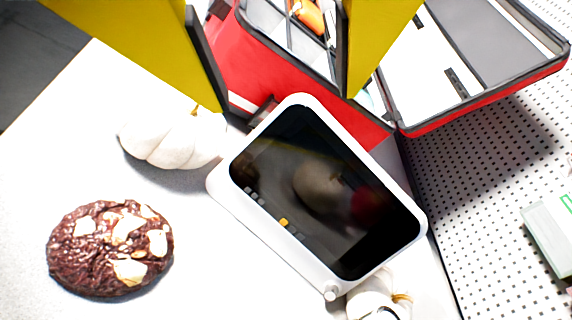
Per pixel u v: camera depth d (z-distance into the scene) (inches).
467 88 25.69
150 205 13.59
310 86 19.53
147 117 13.18
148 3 2.95
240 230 15.96
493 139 33.21
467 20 30.11
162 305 11.88
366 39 3.87
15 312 9.40
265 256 16.14
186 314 12.26
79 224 10.91
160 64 3.48
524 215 26.16
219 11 17.33
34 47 52.17
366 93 25.87
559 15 34.70
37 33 53.89
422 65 29.56
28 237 10.47
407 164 43.80
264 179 15.10
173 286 12.47
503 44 26.42
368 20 3.66
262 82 18.65
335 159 14.52
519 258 26.50
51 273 10.23
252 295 14.50
